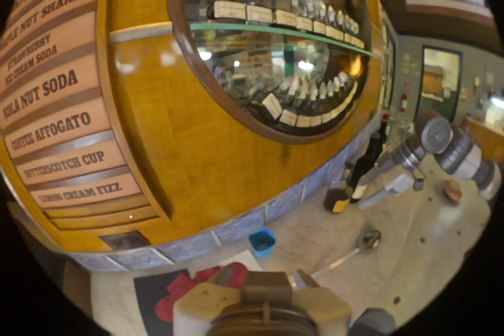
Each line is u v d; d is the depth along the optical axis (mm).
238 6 205
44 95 61
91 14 81
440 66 1648
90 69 102
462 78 768
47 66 56
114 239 147
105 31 99
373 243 239
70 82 87
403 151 178
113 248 143
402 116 2275
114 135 133
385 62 1220
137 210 166
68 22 63
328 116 444
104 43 102
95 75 108
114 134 133
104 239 133
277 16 250
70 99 89
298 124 368
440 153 115
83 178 108
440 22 670
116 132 133
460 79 819
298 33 249
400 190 161
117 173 140
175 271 228
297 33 248
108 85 118
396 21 1439
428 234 401
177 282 195
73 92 93
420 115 165
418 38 1510
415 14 920
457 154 76
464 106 800
